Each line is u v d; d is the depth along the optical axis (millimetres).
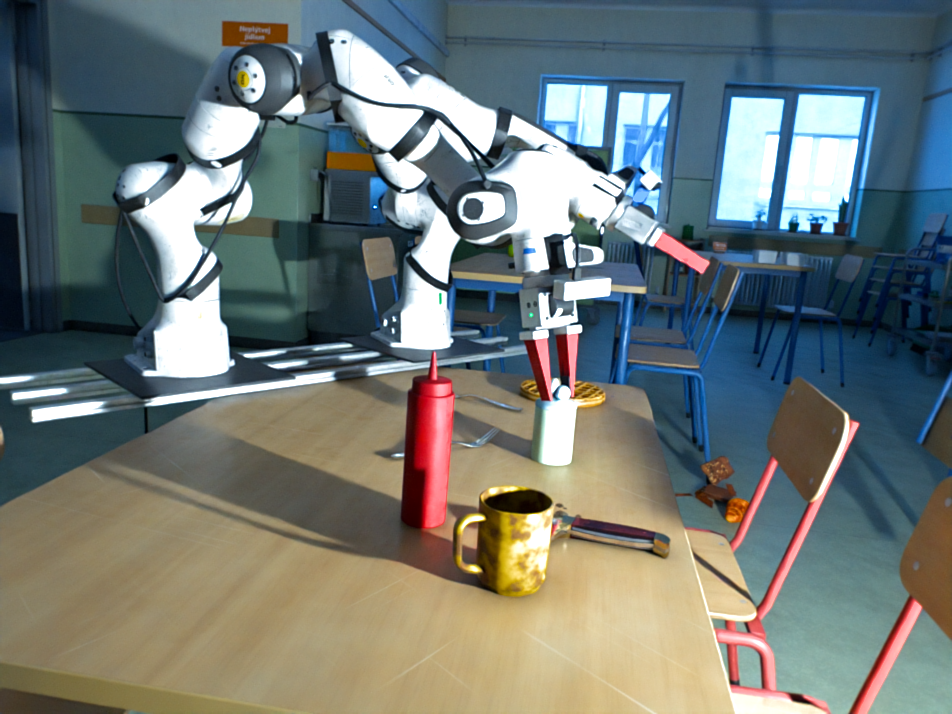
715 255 5316
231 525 854
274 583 735
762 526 2544
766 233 7782
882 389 4848
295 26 4368
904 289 6808
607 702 590
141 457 1044
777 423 1459
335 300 4832
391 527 876
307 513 899
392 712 562
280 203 4589
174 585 719
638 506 989
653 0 7437
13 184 4637
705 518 2579
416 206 1740
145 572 739
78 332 4936
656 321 7230
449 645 652
